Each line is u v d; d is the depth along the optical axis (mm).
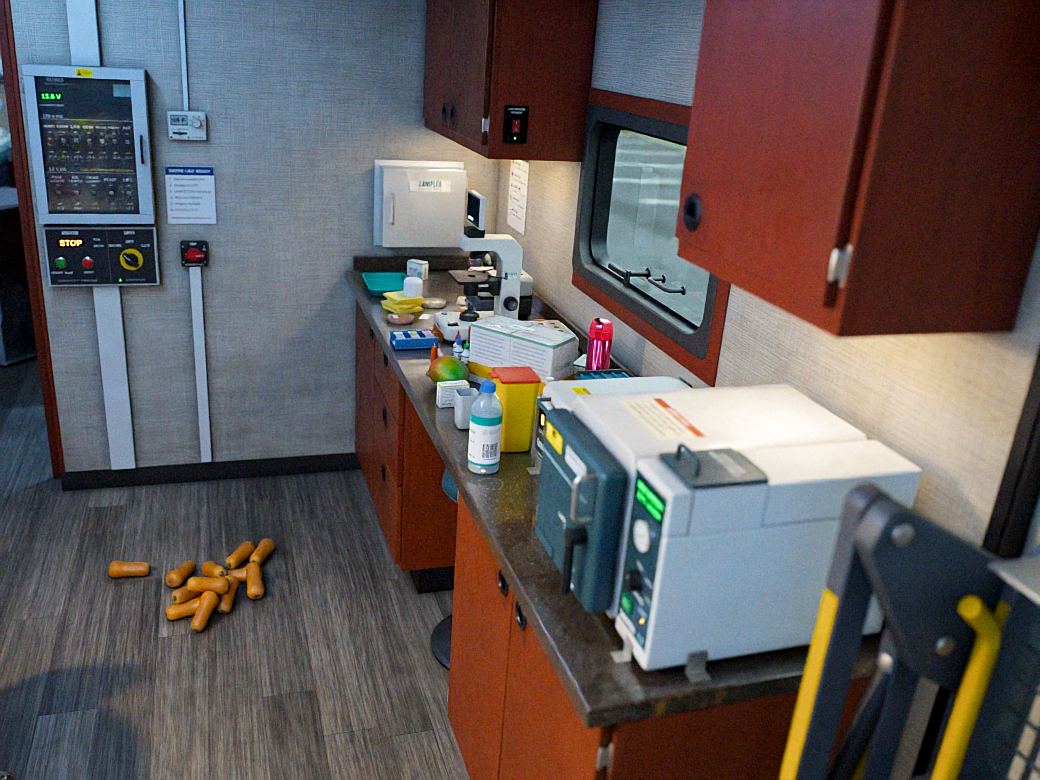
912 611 1124
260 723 2510
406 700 2641
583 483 1474
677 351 2314
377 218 3611
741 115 1387
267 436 3812
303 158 3444
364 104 3439
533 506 1918
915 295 1246
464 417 2247
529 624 1705
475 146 2870
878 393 1615
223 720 2509
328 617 2985
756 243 1367
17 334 4820
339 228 3583
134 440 3644
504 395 2092
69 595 2989
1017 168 1220
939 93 1139
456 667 2295
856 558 1120
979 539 1409
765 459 1428
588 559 1469
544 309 3202
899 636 1143
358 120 3454
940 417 1476
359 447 3767
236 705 2569
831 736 1235
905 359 1546
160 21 3127
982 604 1094
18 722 2439
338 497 3749
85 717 2477
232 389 3691
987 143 1190
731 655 1455
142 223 3252
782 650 1511
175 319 3518
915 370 1525
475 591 2075
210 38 3195
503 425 2122
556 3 2638
